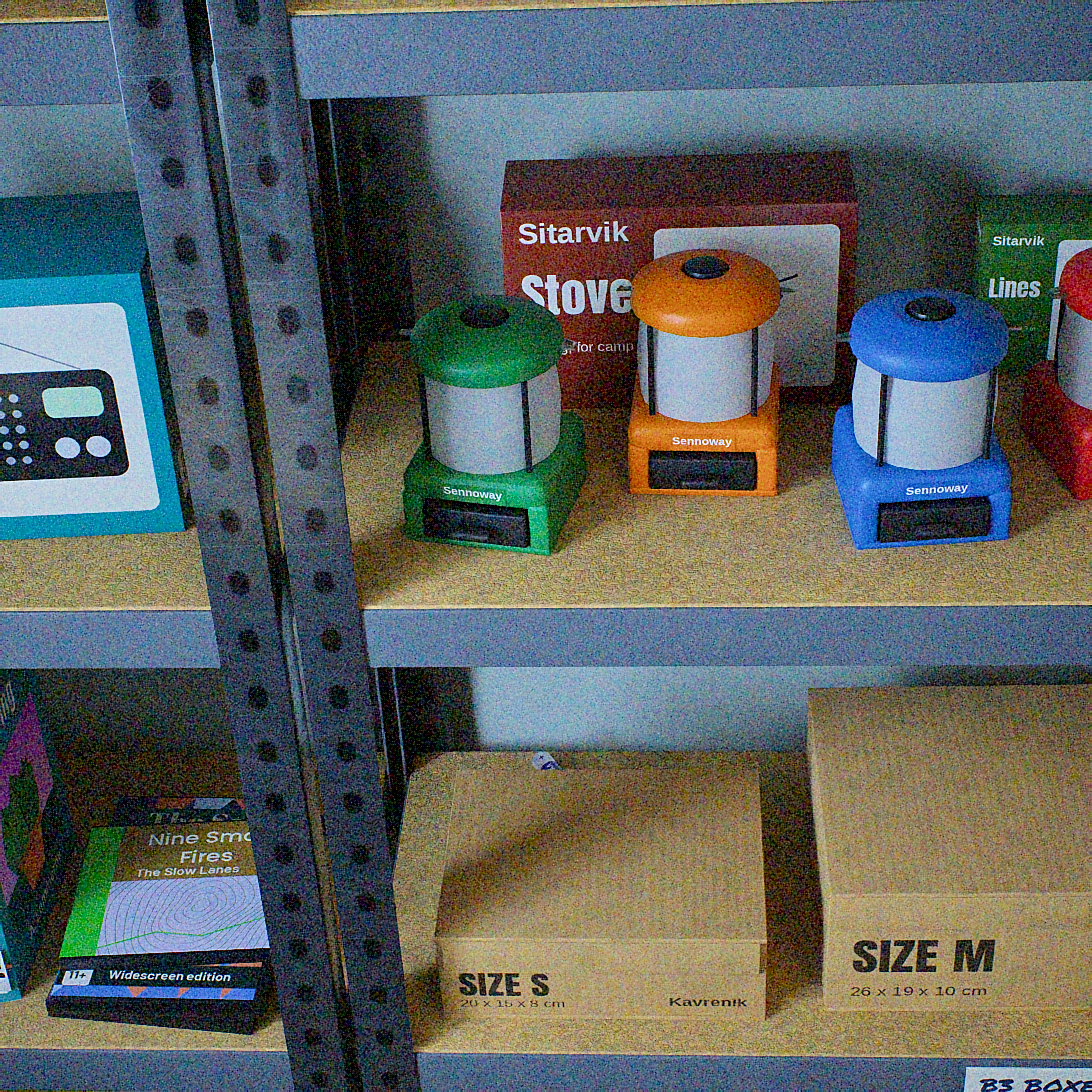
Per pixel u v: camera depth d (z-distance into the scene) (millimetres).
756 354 1104
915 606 1057
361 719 1116
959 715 1345
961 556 1088
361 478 1178
